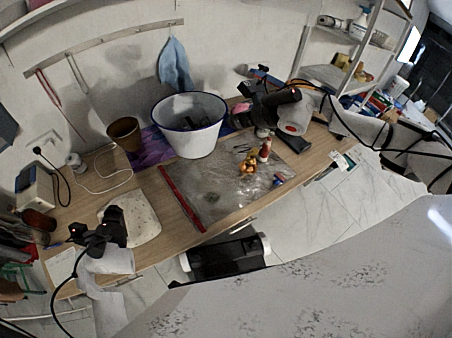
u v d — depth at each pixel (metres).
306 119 0.357
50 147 0.616
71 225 0.358
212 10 0.531
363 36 0.615
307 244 1.272
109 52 0.495
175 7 0.453
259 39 0.781
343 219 1.388
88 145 0.792
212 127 0.621
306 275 0.053
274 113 0.415
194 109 0.794
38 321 0.575
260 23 0.683
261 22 0.679
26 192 0.511
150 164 0.774
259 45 0.820
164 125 0.747
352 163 1.745
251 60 0.898
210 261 1.032
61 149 0.696
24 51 0.258
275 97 0.366
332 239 1.288
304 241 1.287
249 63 0.905
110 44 0.469
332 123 0.337
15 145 0.489
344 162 0.834
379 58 1.653
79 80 0.513
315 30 0.853
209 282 0.060
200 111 0.800
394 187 1.586
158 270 1.130
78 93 0.554
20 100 0.385
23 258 0.447
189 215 0.651
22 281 0.795
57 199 0.645
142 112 0.839
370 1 0.585
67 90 0.510
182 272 1.136
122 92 0.682
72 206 0.635
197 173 0.758
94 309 0.198
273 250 1.250
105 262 0.275
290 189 0.729
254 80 0.444
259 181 0.746
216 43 0.703
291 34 0.825
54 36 0.301
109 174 0.737
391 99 2.303
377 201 1.486
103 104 0.672
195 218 0.645
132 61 0.585
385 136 0.282
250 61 0.902
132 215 0.627
